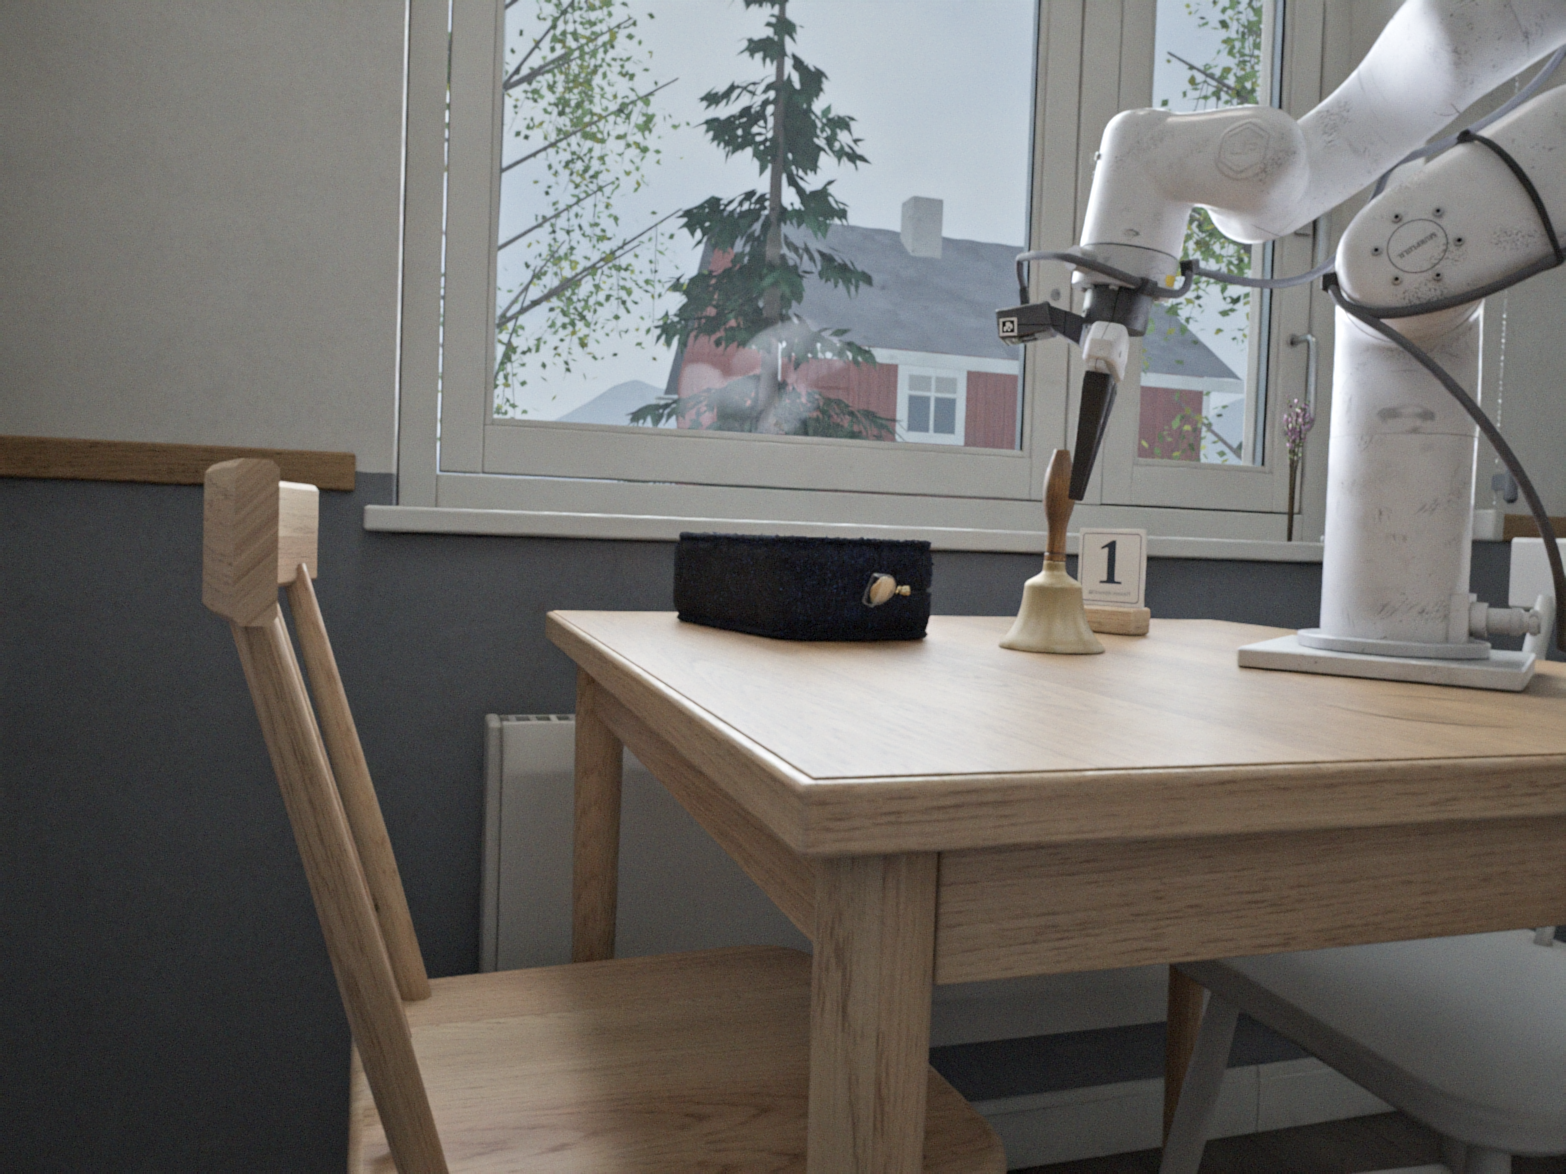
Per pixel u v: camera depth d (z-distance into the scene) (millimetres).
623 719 939
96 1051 1179
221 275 1182
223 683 1200
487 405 1423
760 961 986
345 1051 1253
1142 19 1671
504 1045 808
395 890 874
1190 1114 1100
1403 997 953
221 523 536
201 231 1174
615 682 745
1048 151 1634
